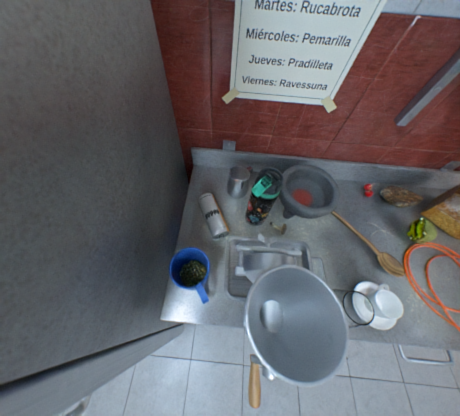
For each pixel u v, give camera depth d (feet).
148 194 1.403
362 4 1.158
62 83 0.629
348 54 1.378
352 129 1.907
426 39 1.274
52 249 0.650
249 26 1.294
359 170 2.316
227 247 1.866
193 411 3.421
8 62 0.476
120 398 3.472
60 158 0.648
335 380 3.702
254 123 1.950
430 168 2.264
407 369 3.824
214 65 1.523
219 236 1.948
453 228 2.062
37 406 0.657
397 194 2.239
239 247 1.446
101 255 0.919
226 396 3.534
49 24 0.568
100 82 0.802
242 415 3.418
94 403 3.429
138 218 1.277
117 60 0.900
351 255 1.990
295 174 2.070
